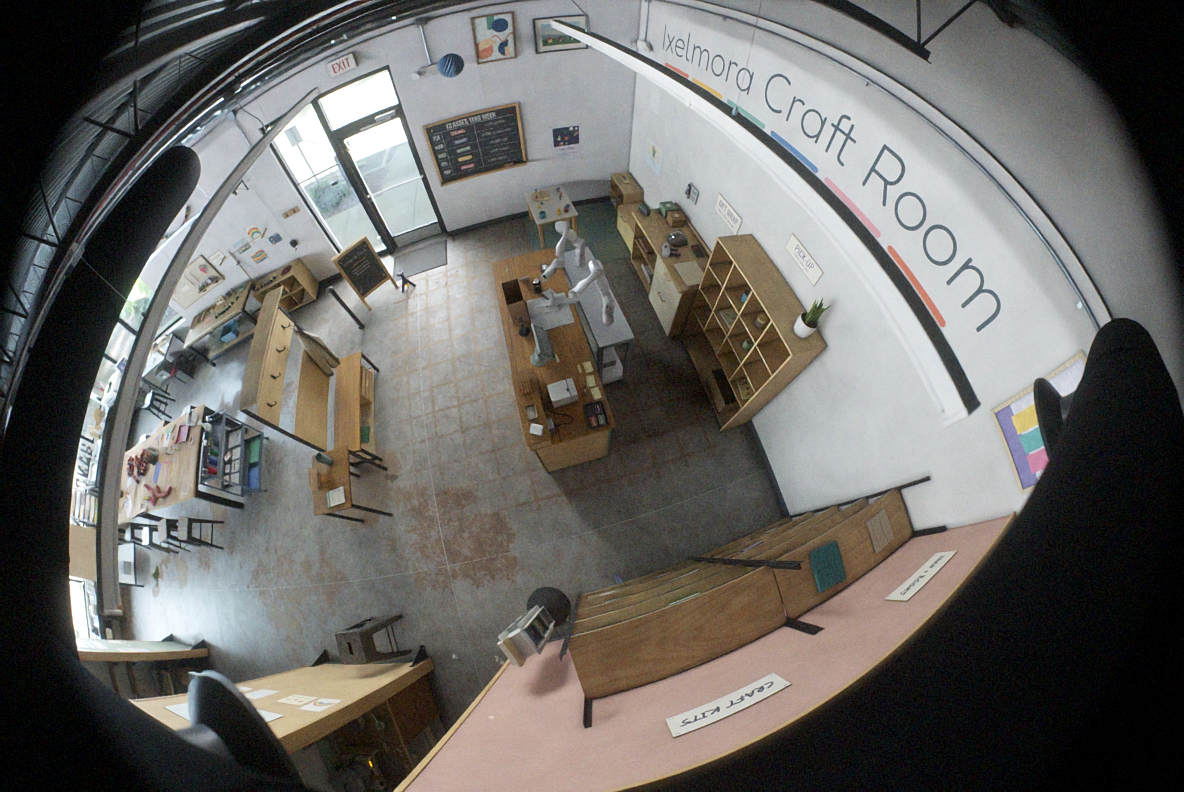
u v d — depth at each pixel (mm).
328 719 1104
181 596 2321
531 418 2461
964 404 393
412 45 2119
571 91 3255
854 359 1915
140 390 3510
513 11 2127
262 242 3281
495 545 3090
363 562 2942
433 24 1987
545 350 2581
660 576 2722
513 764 801
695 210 3316
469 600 2866
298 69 1701
